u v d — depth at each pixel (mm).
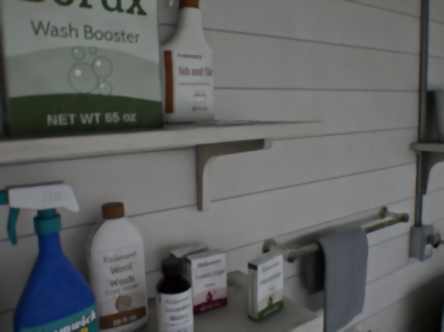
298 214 923
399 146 1149
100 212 647
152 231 706
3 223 563
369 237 1103
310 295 978
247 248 841
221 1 744
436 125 1198
